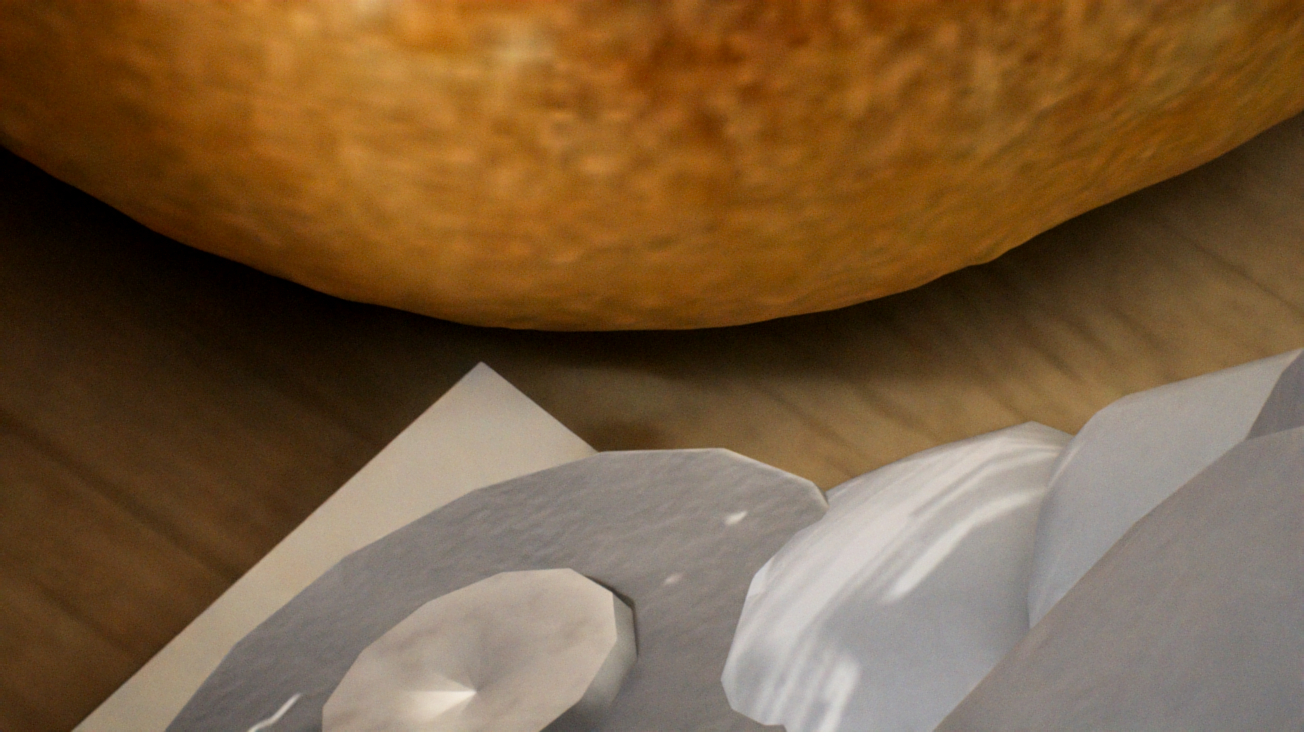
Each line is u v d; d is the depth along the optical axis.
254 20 0.216
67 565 0.238
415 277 0.234
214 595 0.239
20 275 0.251
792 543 0.060
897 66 0.221
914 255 0.243
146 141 0.229
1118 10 0.228
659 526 0.062
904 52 0.221
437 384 0.254
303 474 0.246
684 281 0.236
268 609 0.223
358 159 0.224
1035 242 0.275
